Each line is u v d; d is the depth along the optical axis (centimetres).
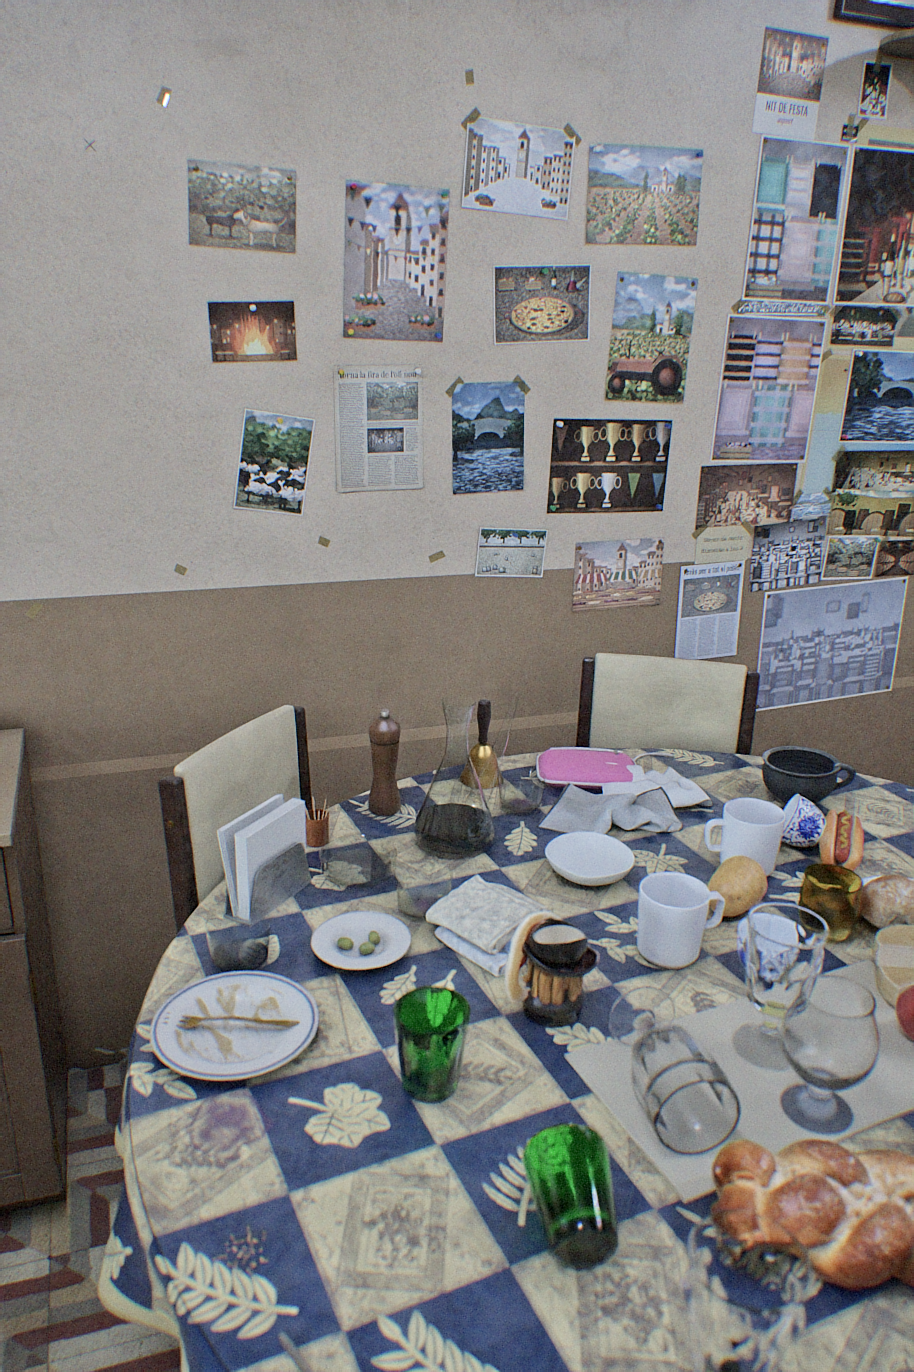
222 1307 85.4
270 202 173.8
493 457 202.0
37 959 172.8
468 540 206.2
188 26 161.4
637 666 201.2
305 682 205.1
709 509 221.8
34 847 186.9
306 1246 91.3
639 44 184.6
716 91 192.0
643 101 188.3
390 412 192.5
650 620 226.5
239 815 160.8
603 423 207.1
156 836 205.8
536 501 208.2
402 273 184.7
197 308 175.7
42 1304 166.5
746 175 199.4
